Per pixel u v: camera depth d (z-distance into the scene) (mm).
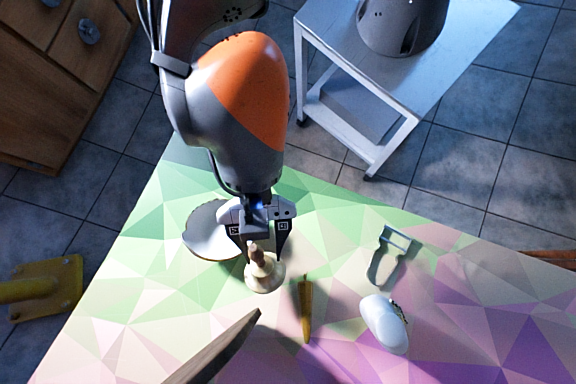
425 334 654
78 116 1459
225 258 632
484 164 1553
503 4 921
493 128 1587
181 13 395
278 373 643
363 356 647
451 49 901
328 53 940
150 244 695
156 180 723
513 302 665
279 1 1740
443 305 664
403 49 895
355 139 1357
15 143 1273
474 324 657
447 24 915
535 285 671
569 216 1502
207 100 372
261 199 485
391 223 697
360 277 675
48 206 1539
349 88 1293
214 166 475
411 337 653
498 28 909
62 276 1445
